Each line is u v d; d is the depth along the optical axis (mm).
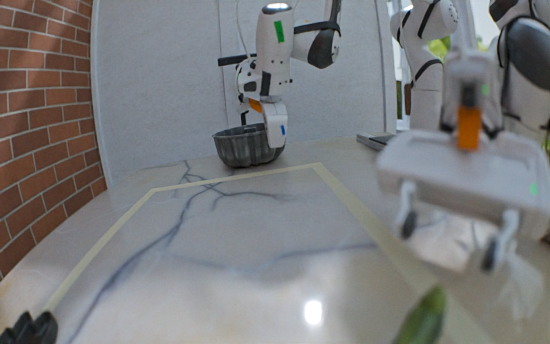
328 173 500
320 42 411
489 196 108
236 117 929
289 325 156
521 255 126
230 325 157
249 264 235
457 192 141
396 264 199
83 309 135
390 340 123
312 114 999
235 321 162
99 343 107
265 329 153
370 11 904
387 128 1064
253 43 873
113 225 335
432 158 168
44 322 81
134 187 572
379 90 1022
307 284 198
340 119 1027
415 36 464
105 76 756
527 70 99
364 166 519
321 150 729
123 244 273
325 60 439
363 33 932
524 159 97
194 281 209
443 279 159
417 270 182
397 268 193
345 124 1038
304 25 417
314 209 345
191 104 893
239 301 184
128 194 512
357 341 131
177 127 906
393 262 203
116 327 132
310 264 226
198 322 158
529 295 80
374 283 183
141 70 800
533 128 117
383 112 1056
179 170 701
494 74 119
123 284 191
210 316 166
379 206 323
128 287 188
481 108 122
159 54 802
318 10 873
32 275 138
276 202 386
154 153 913
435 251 199
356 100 1016
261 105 507
